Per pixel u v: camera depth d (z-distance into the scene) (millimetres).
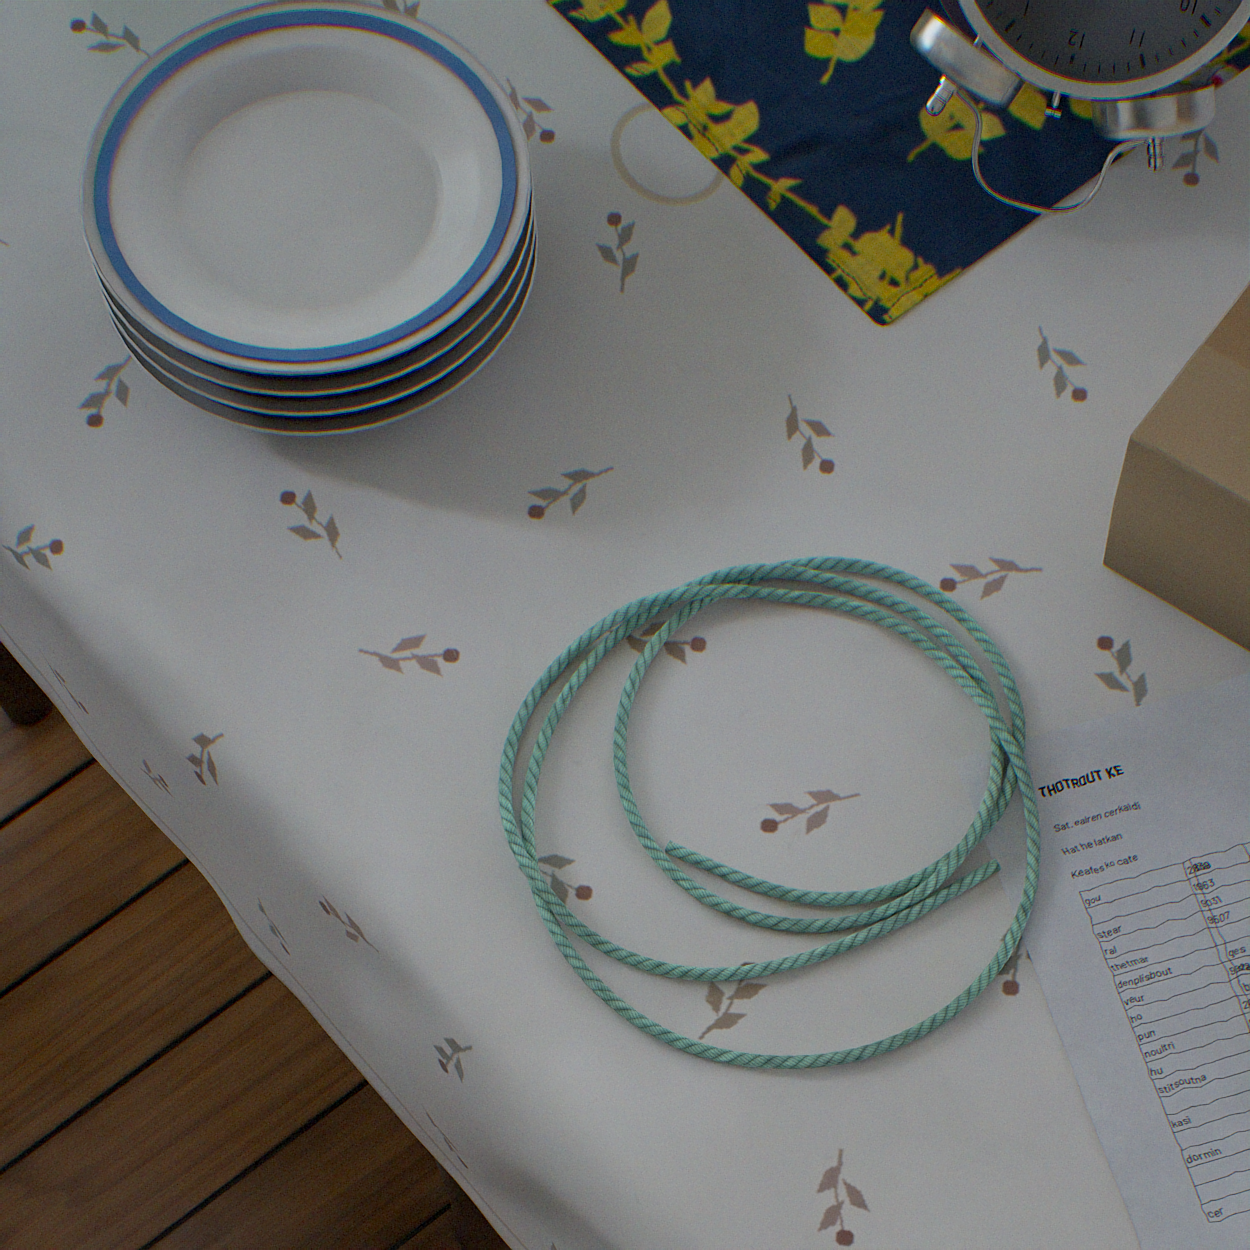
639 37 1213
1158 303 1169
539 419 1153
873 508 1139
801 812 1096
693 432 1151
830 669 1115
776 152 1193
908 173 1189
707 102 1202
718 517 1138
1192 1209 1042
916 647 1118
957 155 1192
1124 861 1088
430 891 1084
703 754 1104
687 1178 1043
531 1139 1065
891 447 1148
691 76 1206
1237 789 1097
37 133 1201
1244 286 1171
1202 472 1044
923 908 1077
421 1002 1088
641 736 1106
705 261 1177
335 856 1090
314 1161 1854
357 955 1125
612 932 1080
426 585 1129
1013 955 1076
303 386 1107
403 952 1081
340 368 1093
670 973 1070
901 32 1213
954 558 1131
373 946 1096
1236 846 1089
